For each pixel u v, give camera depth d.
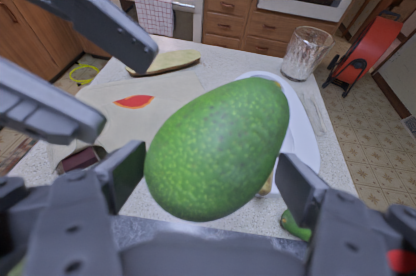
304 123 0.492
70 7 0.083
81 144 0.347
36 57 1.500
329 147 0.528
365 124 1.999
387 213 0.062
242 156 0.078
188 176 0.076
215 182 0.076
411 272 0.059
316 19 1.474
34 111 0.057
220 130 0.078
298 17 1.475
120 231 0.339
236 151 0.077
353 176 1.576
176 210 0.086
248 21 1.537
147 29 1.552
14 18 1.323
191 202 0.080
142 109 0.494
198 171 0.076
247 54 0.779
